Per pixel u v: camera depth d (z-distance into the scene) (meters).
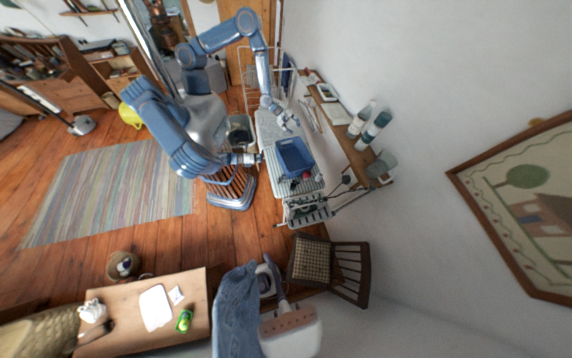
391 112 0.598
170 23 2.974
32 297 0.988
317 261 1.047
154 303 0.805
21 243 1.152
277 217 1.672
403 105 0.541
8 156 1.583
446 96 0.399
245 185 1.529
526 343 0.286
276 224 1.607
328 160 1.217
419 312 0.584
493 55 0.277
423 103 0.469
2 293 0.979
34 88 1.574
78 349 0.630
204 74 0.675
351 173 0.692
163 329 0.754
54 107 1.901
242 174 1.418
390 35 0.514
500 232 0.319
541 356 0.272
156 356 0.720
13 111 1.747
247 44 2.307
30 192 1.402
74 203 1.431
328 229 1.461
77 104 1.957
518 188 0.279
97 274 1.166
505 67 0.264
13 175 1.468
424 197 0.527
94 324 0.695
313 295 1.206
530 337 0.280
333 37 0.837
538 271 0.258
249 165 0.801
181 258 1.359
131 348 0.677
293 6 1.237
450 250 0.455
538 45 0.221
